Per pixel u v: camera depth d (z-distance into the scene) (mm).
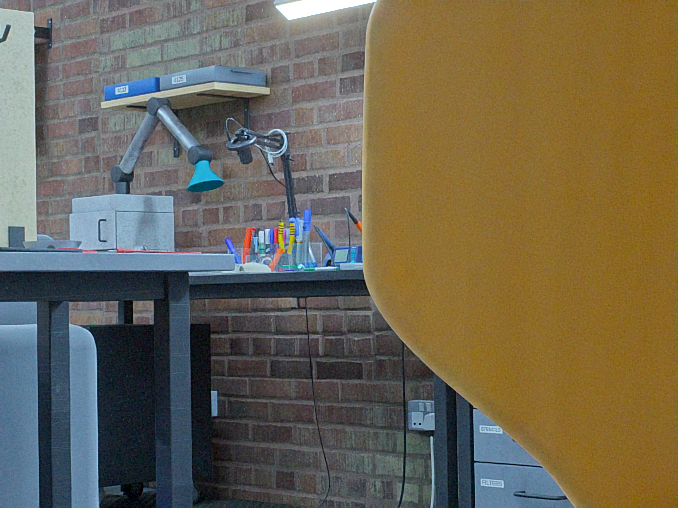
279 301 5214
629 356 653
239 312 5366
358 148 4950
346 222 4988
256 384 5297
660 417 658
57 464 2579
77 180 6071
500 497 3668
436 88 633
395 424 4824
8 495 2657
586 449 656
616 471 658
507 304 647
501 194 640
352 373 4963
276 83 5235
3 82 2601
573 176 641
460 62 631
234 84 5150
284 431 5193
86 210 5360
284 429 5193
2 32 2603
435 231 642
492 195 640
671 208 647
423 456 4740
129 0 5835
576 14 629
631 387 655
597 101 636
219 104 5452
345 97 4996
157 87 5340
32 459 2692
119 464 4952
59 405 2586
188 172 5571
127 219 5264
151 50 5734
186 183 5580
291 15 4831
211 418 5213
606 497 659
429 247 643
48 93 6223
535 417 653
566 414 654
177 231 5615
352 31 4975
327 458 5042
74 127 6087
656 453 660
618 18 630
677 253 650
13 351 2674
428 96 634
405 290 646
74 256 2158
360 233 4941
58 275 2227
